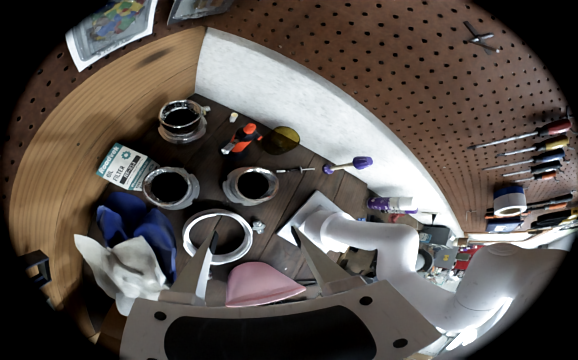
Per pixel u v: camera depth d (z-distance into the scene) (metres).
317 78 0.242
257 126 0.438
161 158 0.310
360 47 0.137
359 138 0.380
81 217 0.156
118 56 0.069
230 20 0.118
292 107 0.346
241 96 0.350
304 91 0.285
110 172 0.183
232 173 0.349
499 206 0.223
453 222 0.731
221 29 0.137
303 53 0.175
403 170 0.442
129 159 0.204
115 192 0.241
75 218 0.136
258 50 0.200
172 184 0.316
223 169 0.379
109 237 0.171
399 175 0.480
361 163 0.390
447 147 0.249
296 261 0.426
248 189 0.401
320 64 0.190
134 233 0.210
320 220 0.401
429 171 0.356
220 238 0.346
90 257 0.109
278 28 0.132
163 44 0.113
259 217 0.401
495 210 0.239
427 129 0.235
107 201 0.228
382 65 0.155
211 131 0.375
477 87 0.102
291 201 0.451
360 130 0.349
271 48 0.175
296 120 0.392
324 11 0.089
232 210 0.373
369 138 0.365
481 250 0.089
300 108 0.342
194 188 0.297
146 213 0.272
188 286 0.069
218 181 0.369
